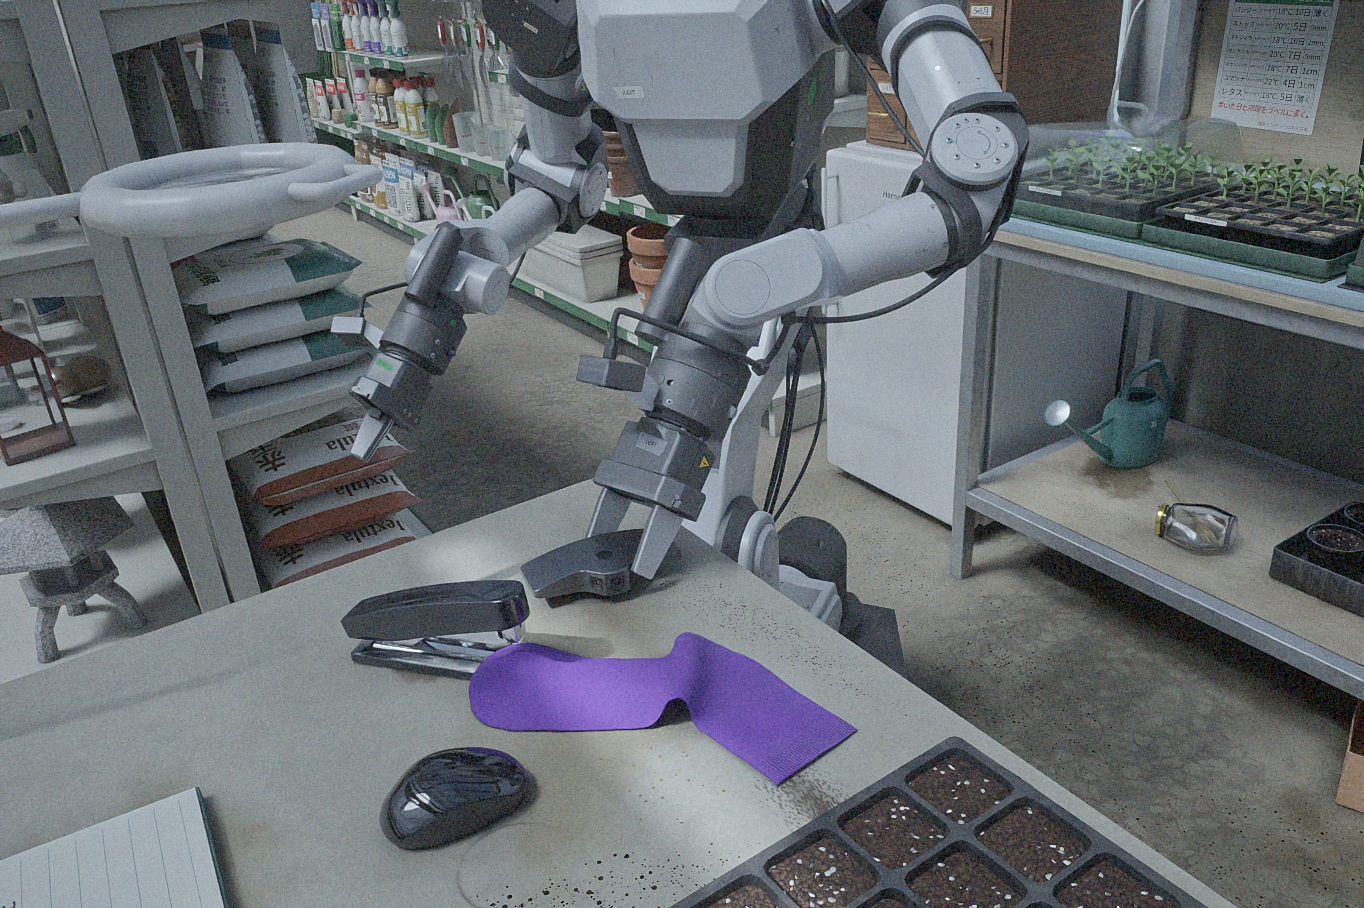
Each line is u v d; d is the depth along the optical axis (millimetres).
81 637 2163
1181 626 2170
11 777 781
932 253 999
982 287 2080
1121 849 597
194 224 725
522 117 4050
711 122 1226
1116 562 1994
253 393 2034
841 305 2584
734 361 950
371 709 825
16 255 1689
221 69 1808
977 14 2116
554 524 1065
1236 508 2136
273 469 2107
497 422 3287
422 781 697
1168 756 1848
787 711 789
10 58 1605
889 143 2421
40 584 2062
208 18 1730
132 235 738
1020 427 2442
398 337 1315
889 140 2414
